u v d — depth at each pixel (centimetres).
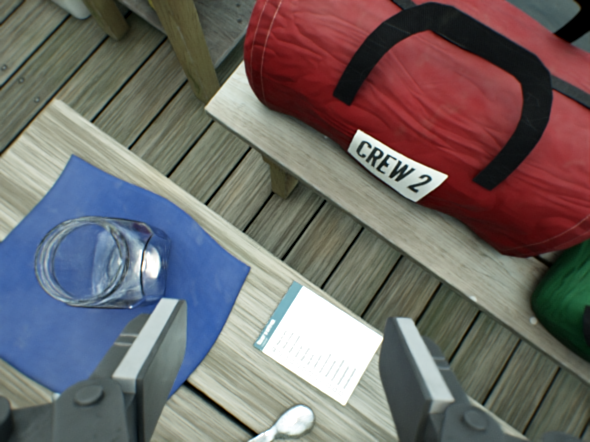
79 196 38.6
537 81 40.5
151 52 121.2
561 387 112.9
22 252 37.4
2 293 36.8
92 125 40.0
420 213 71.7
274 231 114.8
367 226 71.6
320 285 113.1
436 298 114.6
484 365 112.5
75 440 6.8
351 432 36.9
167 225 38.6
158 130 117.2
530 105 42.0
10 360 35.9
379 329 112.3
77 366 36.2
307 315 38.2
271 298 38.4
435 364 10.8
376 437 37.0
